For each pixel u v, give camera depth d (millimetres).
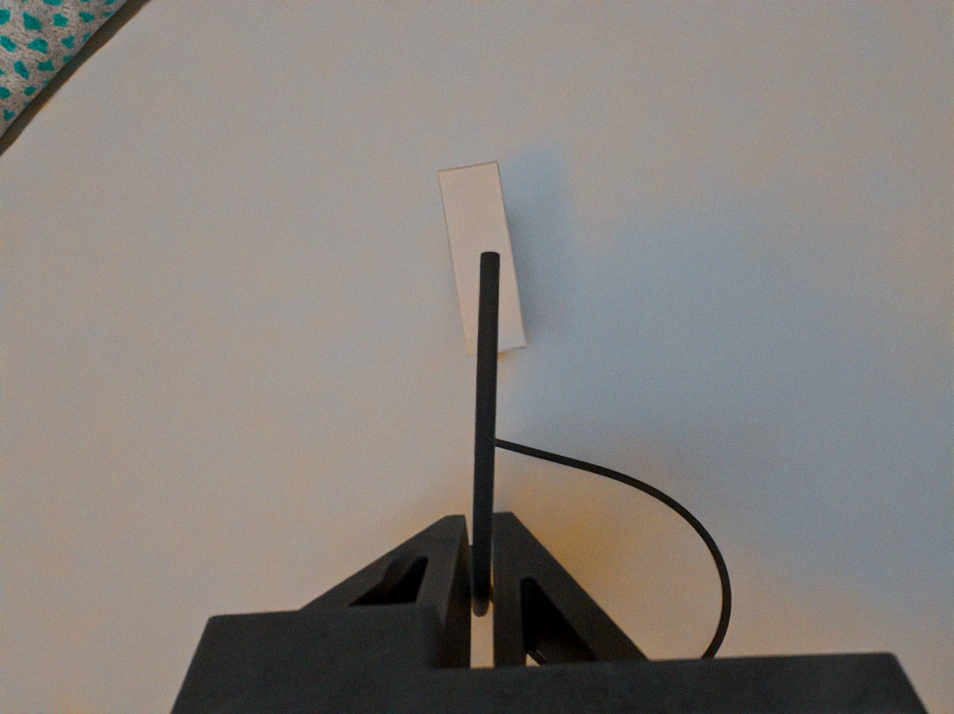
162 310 286
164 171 283
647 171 282
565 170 282
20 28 253
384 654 78
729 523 289
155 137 283
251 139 282
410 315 286
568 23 279
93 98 282
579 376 286
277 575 292
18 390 289
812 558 290
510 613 108
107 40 281
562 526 290
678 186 282
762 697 70
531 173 282
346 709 73
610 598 291
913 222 282
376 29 280
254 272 285
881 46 278
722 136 281
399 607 83
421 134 282
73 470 290
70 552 292
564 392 287
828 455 287
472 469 289
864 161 281
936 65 279
